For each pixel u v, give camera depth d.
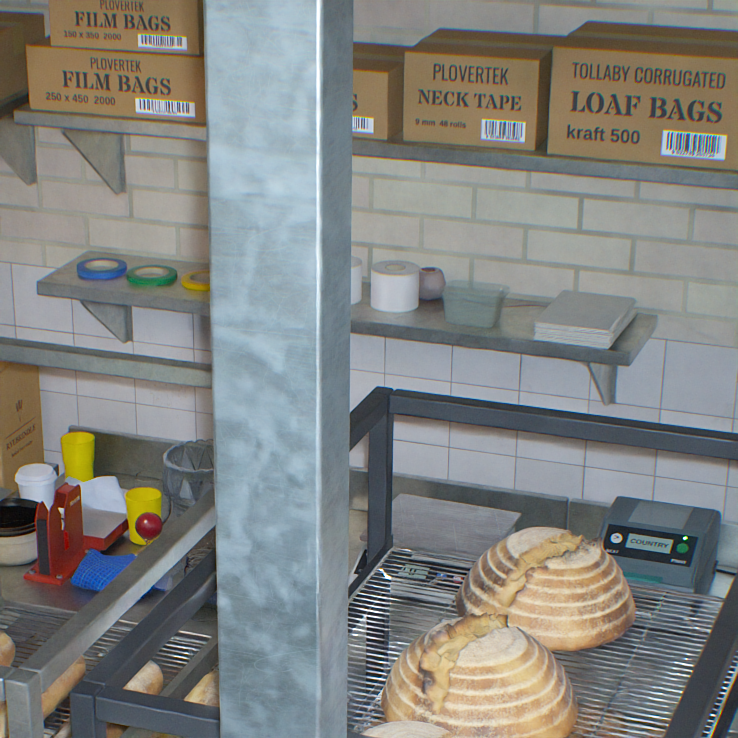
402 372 4.392
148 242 4.488
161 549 2.007
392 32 4.076
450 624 2.074
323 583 1.403
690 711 1.711
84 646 1.859
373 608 2.525
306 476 1.365
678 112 3.648
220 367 1.353
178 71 3.979
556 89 3.713
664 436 2.283
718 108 3.619
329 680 1.452
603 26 3.842
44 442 4.823
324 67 1.241
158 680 2.496
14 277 4.656
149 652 1.843
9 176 4.547
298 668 1.435
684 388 4.169
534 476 4.381
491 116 3.792
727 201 3.970
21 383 4.578
